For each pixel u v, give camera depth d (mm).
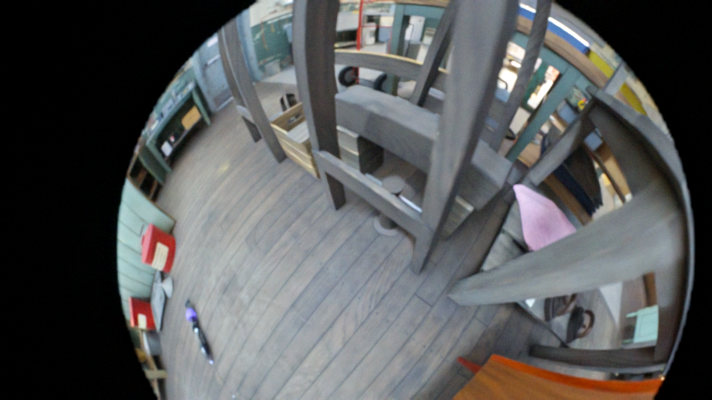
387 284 677
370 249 708
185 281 486
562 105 442
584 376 612
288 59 1317
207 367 382
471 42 66
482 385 334
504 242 545
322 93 237
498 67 91
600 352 288
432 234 371
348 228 722
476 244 776
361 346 595
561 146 442
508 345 655
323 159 392
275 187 736
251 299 571
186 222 578
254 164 765
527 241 558
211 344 442
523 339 669
